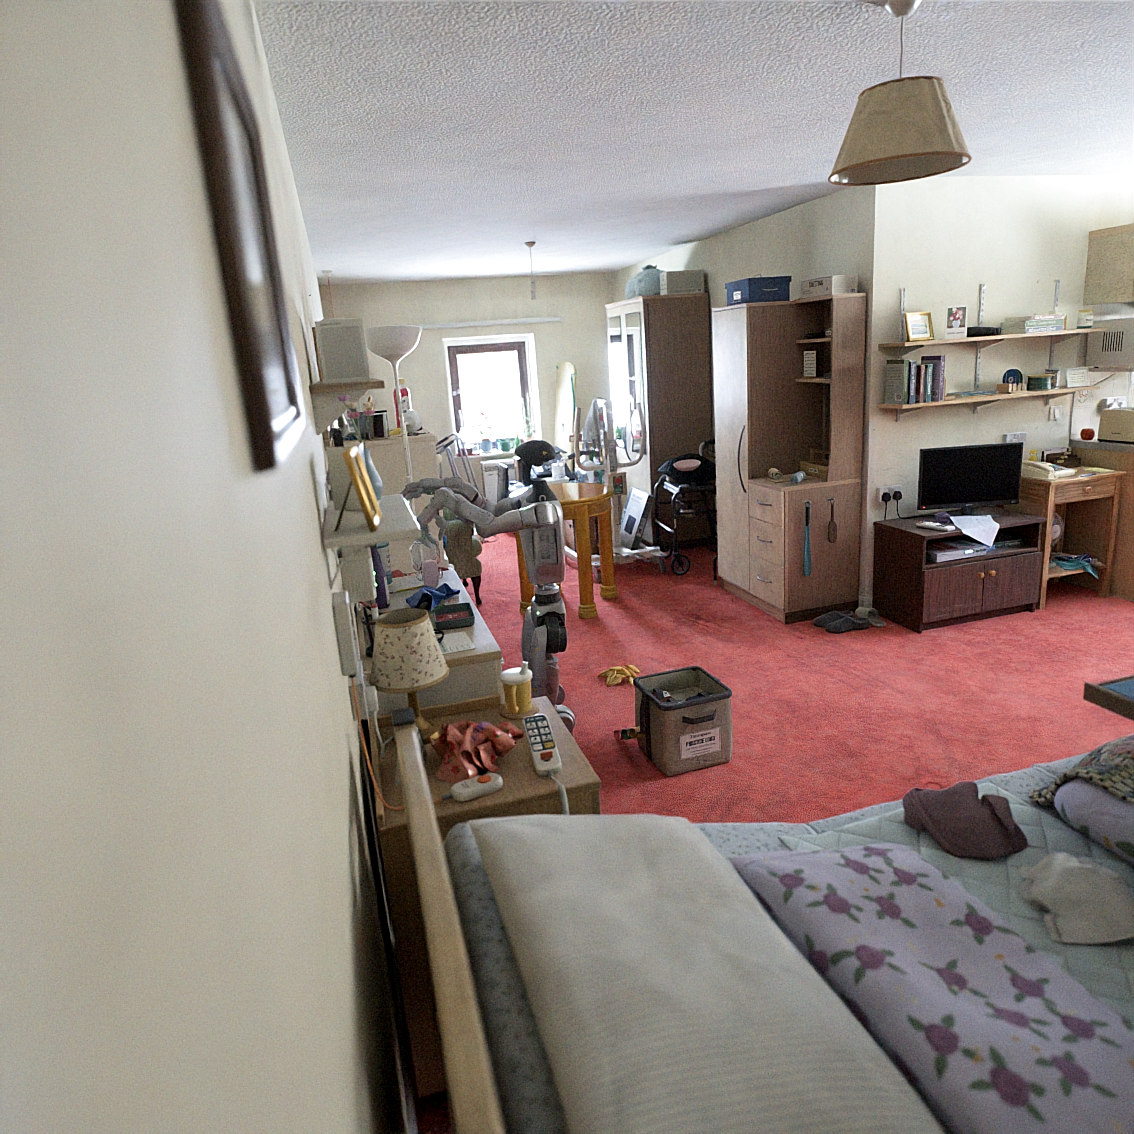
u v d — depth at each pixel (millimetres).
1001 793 1675
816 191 4275
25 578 166
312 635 903
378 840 2224
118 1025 183
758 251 5179
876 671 3785
